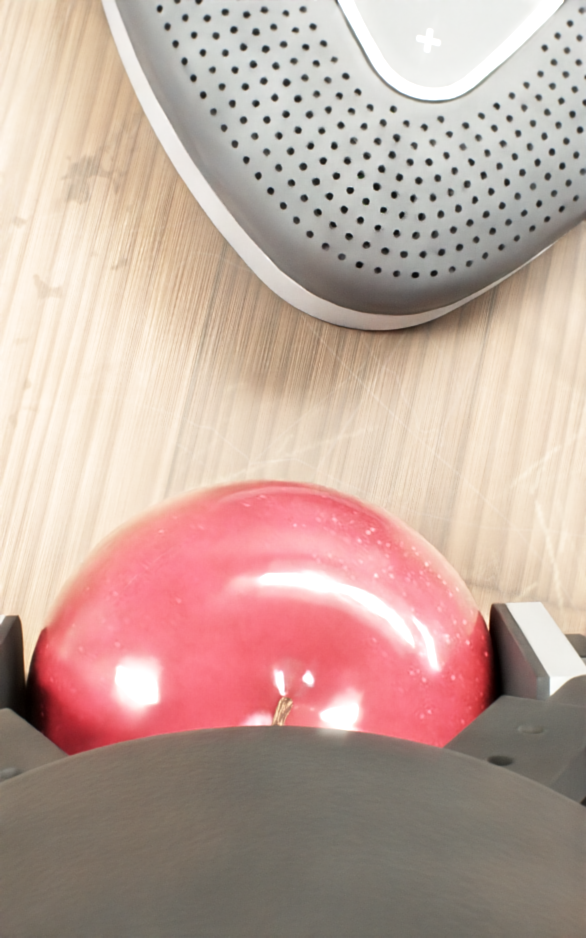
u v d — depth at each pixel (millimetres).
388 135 227
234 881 70
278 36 226
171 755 87
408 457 257
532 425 261
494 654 210
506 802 86
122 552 200
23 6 255
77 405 249
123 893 70
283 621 194
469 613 206
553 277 265
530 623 205
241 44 227
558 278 265
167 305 253
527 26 231
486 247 233
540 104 231
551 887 76
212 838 75
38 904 71
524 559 258
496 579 257
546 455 261
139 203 254
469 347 261
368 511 208
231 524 199
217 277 255
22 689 217
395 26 228
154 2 230
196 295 254
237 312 255
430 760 89
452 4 230
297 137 226
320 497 207
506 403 261
